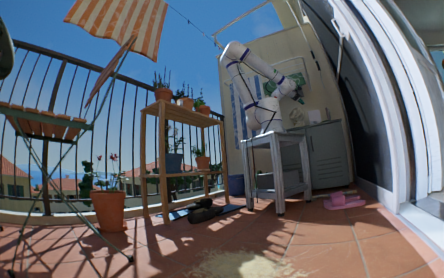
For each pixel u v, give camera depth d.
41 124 0.348
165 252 0.494
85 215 0.682
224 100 2.382
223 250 0.517
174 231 0.733
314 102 1.713
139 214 1.011
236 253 0.485
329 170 1.243
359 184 1.034
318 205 0.904
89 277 0.233
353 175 1.381
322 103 1.661
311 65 1.762
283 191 0.882
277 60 2.014
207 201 1.315
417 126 0.410
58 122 0.313
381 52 0.551
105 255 0.386
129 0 0.812
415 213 0.289
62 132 0.437
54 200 0.548
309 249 0.417
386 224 0.356
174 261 0.435
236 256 0.461
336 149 1.233
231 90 1.836
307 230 0.576
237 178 1.808
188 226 0.818
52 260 0.216
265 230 0.675
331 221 0.596
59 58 0.646
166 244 0.568
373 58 0.599
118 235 0.598
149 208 1.096
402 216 0.336
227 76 2.412
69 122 0.345
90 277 0.235
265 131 1.067
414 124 0.422
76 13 0.493
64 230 0.473
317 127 1.349
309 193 1.031
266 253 0.457
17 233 0.203
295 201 1.146
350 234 0.417
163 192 0.877
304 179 1.072
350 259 0.279
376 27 0.530
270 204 1.189
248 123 1.372
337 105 1.563
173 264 0.411
